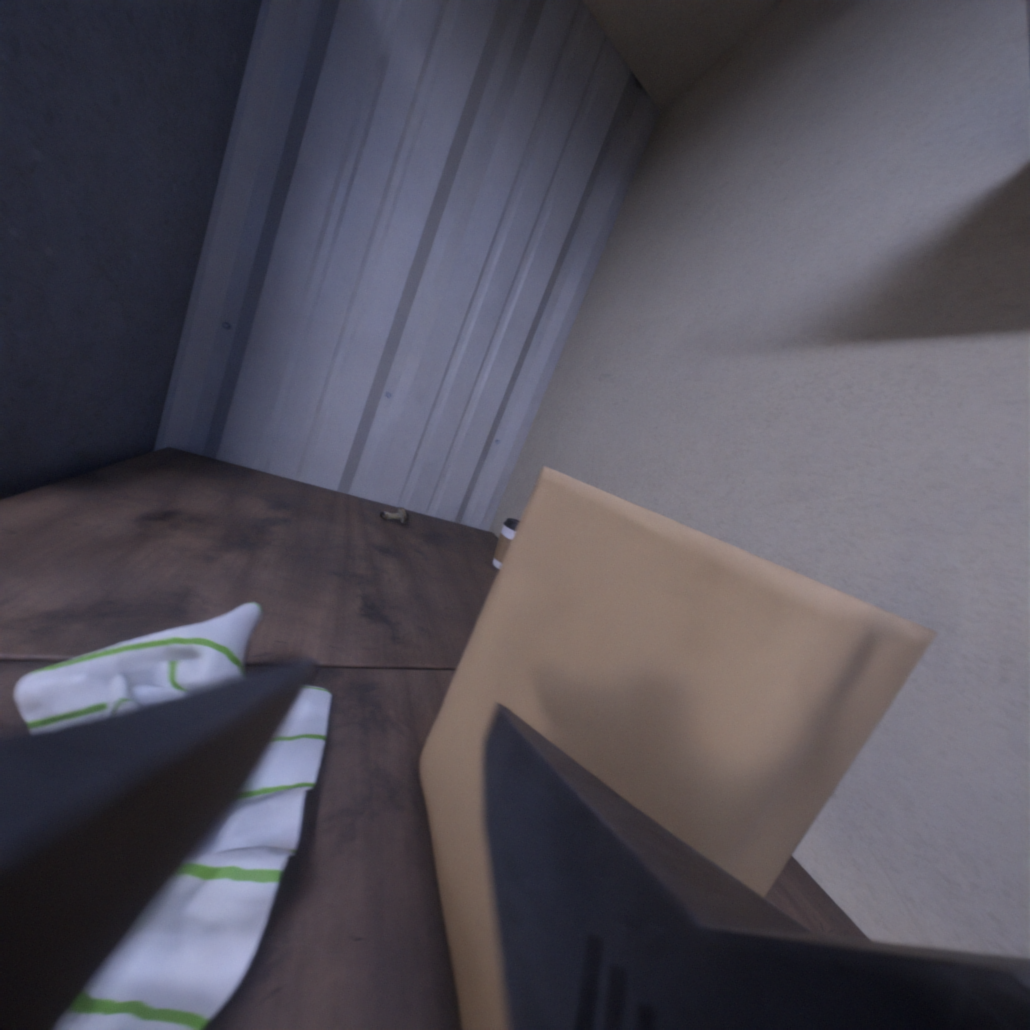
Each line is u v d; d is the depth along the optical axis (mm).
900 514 314
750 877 134
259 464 737
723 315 534
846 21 495
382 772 236
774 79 578
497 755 72
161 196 463
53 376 388
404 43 626
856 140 437
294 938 153
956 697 262
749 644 94
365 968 153
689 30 697
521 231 810
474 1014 140
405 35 623
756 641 93
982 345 300
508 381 912
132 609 278
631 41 750
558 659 156
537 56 717
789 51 567
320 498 692
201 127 497
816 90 505
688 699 103
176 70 421
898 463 324
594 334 833
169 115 432
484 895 157
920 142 379
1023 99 320
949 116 363
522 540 208
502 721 77
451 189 743
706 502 474
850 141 443
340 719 260
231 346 671
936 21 398
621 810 50
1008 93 330
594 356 807
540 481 210
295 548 470
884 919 262
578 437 772
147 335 527
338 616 371
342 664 312
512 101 723
